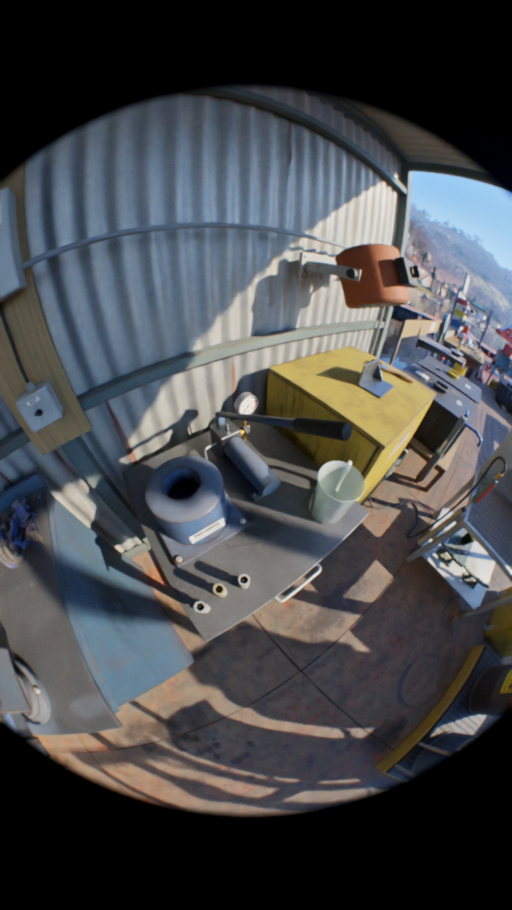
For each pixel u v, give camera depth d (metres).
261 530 0.573
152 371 0.586
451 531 0.829
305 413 0.754
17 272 0.169
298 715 0.596
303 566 0.504
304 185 0.396
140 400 0.675
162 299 0.501
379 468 0.741
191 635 0.929
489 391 3.187
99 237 0.252
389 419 0.616
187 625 0.967
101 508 0.814
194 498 0.454
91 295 0.384
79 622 0.331
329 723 0.532
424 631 0.823
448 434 1.264
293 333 0.807
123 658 0.376
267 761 0.369
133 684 0.314
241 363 0.831
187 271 0.486
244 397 0.652
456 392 1.385
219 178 0.309
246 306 0.666
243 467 0.639
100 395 0.526
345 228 0.604
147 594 0.940
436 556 1.020
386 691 0.611
